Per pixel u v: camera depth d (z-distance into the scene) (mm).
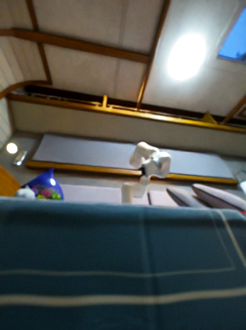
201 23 1123
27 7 1047
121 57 1272
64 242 240
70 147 1355
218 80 1479
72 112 1389
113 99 1641
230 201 676
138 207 311
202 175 1424
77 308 192
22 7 1043
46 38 1149
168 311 205
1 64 1155
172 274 236
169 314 203
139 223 284
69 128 1455
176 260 251
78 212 276
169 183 1337
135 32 1166
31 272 208
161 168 571
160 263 244
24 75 1352
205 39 1204
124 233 267
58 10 1062
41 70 1390
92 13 1075
